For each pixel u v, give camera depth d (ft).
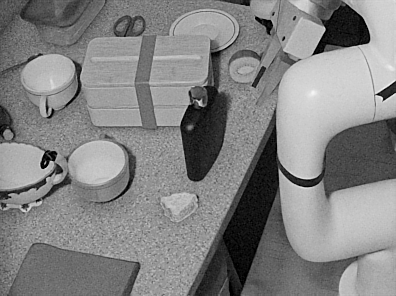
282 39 3.381
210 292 3.978
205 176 3.901
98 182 3.892
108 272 3.481
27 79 4.323
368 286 3.325
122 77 4.020
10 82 4.531
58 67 4.405
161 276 3.475
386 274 3.212
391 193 3.067
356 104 2.665
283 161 2.848
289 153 2.783
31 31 4.868
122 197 3.839
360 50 2.737
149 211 3.762
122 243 3.629
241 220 6.104
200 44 4.163
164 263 3.527
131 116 4.132
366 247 3.040
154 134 4.143
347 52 2.737
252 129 4.114
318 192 2.853
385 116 2.726
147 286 3.439
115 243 3.631
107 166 3.918
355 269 3.597
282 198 2.982
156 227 3.686
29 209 3.810
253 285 3.863
